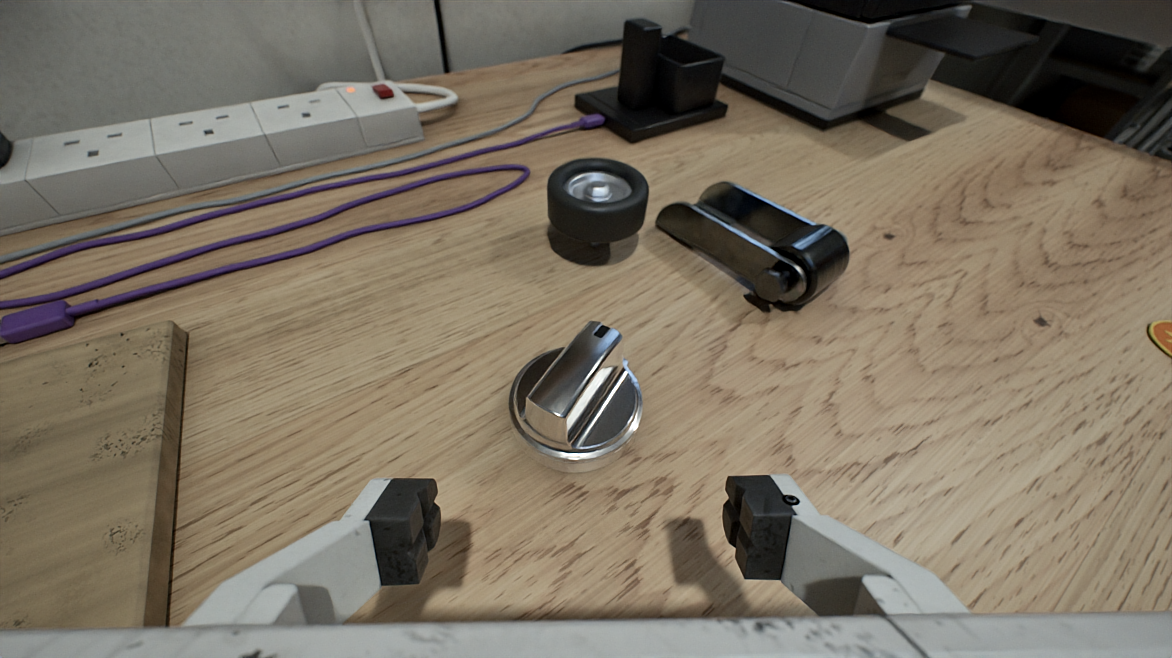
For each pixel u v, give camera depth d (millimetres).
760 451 195
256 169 313
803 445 198
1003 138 432
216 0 364
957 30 380
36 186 257
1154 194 371
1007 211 341
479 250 277
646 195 248
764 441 198
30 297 227
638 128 377
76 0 325
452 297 248
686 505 177
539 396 164
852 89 400
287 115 322
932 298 269
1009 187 366
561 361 173
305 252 264
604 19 565
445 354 221
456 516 170
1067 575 167
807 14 388
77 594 136
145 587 139
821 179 359
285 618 70
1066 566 169
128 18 344
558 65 503
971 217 332
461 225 293
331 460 182
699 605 154
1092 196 364
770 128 419
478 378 213
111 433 171
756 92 456
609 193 257
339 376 209
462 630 59
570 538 167
